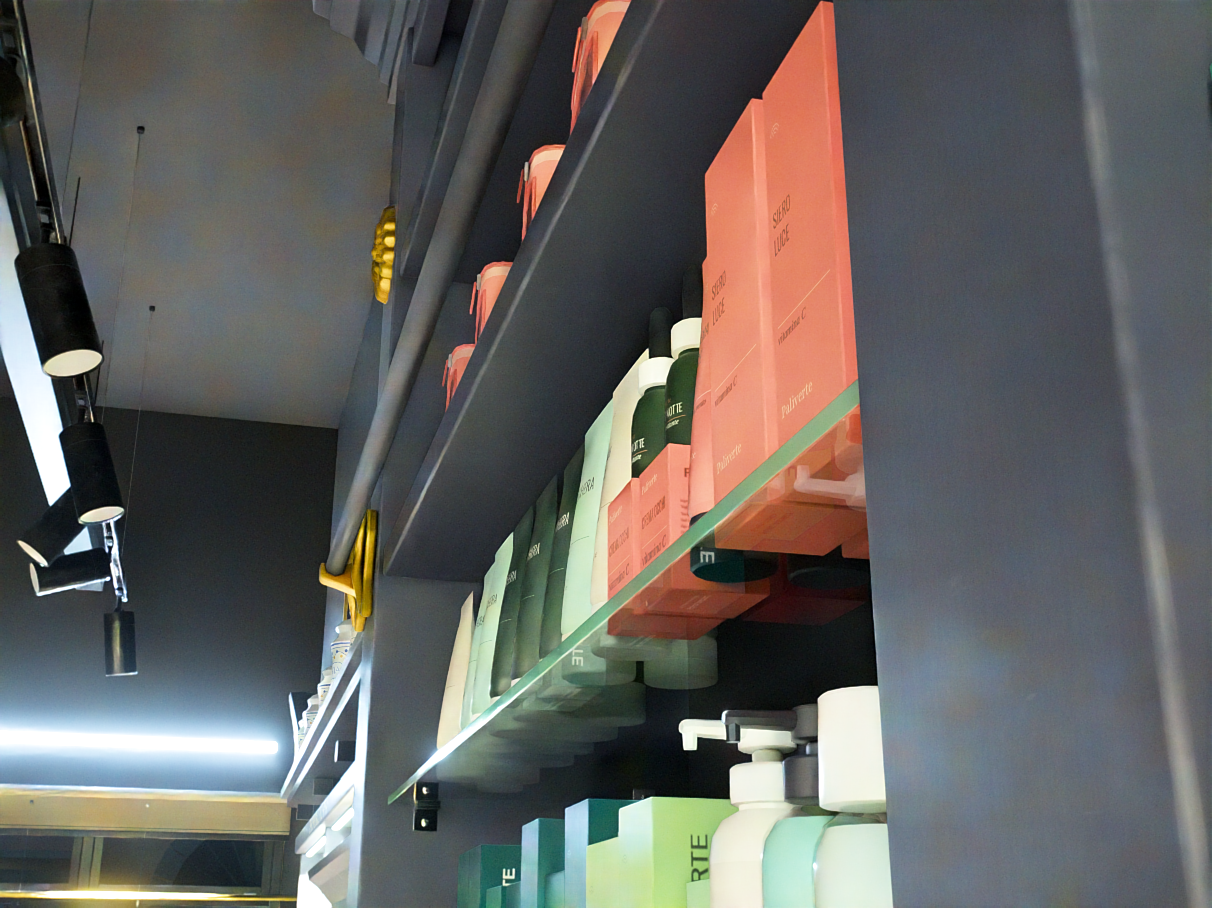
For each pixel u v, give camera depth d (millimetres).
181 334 6765
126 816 6950
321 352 6960
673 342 644
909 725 280
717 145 642
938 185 290
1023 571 245
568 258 745
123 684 7188
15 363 4566
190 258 6042
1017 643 245
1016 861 239
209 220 5735
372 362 6108
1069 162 243
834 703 450
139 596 7354
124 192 5529
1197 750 202
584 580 760
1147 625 211
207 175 5410
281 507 7709
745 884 515
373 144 5205
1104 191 234
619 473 713
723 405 529
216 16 4507
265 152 5257
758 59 582
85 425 4046
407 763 1295
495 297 1058
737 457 509
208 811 7062
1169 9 251
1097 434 228
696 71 589
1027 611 243
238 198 5571
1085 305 234
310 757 5083
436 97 1541
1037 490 243
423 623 1343
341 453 7506
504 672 938
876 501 304
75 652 7179
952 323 278
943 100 291
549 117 1184
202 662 7327
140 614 7325
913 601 283
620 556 651
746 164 528
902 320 300
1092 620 224
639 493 643
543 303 795
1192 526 215
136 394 7472
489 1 1043
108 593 7318
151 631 7311
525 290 780
